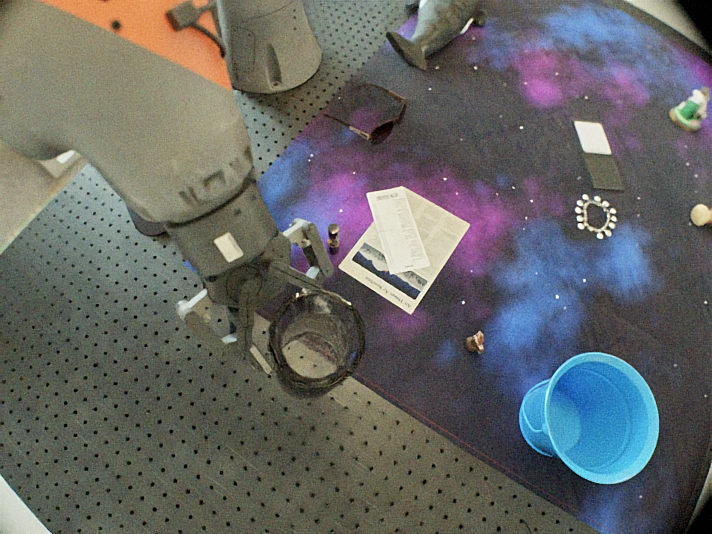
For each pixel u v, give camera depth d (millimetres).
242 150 250
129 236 688
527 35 911
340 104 809
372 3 962
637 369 580
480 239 677
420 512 510
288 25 729
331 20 932
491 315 621
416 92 822
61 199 725
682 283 638
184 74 201
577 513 499
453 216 695
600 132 771
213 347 310
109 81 181
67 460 535
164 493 524
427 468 533
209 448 546
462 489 520
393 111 800
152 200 232
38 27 155
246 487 525
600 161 743
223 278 299
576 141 768
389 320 619
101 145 206
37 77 168
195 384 583
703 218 657
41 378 585
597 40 914
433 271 652
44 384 581
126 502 514
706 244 670
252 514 511
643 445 422
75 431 553
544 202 707
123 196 238
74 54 166
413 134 774
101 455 540
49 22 155
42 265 667
